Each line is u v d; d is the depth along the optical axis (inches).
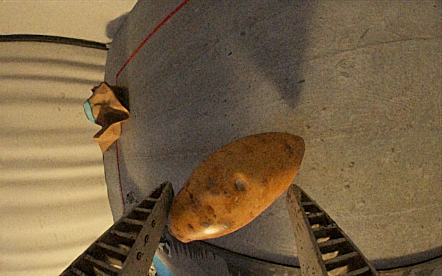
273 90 5.70
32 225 11.57
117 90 15.80
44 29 12.64
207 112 7.80
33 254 9.88
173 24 9.82
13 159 11.28
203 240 8.24
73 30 16.54
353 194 3.94
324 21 4.17
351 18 3.50
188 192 3.76
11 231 8.12
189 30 8.68
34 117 14.52
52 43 15.65
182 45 9.07
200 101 8.09
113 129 15.01
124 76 15.79
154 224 3.33
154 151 11.12
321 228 2.74
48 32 13.71
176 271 10.18
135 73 13.65
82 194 19.46
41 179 14.76
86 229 18.60
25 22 8.66
